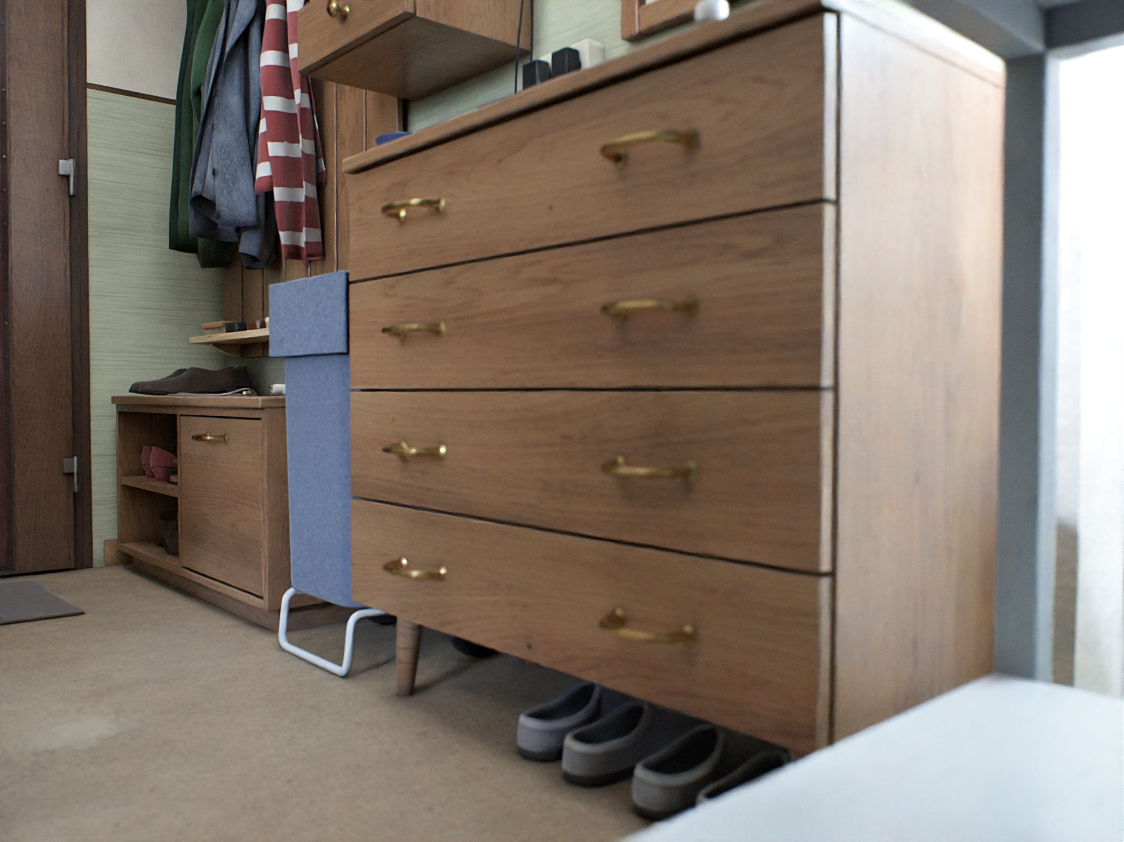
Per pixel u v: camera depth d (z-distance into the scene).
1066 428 0.998
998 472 0.767
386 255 1.325
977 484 0.986
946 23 0.678
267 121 2.111
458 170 1.191
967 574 0.977
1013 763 0.582
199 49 2.365
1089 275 0.993
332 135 2.133
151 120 2.540
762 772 1.036
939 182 0.918
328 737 1.258
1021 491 0.754
